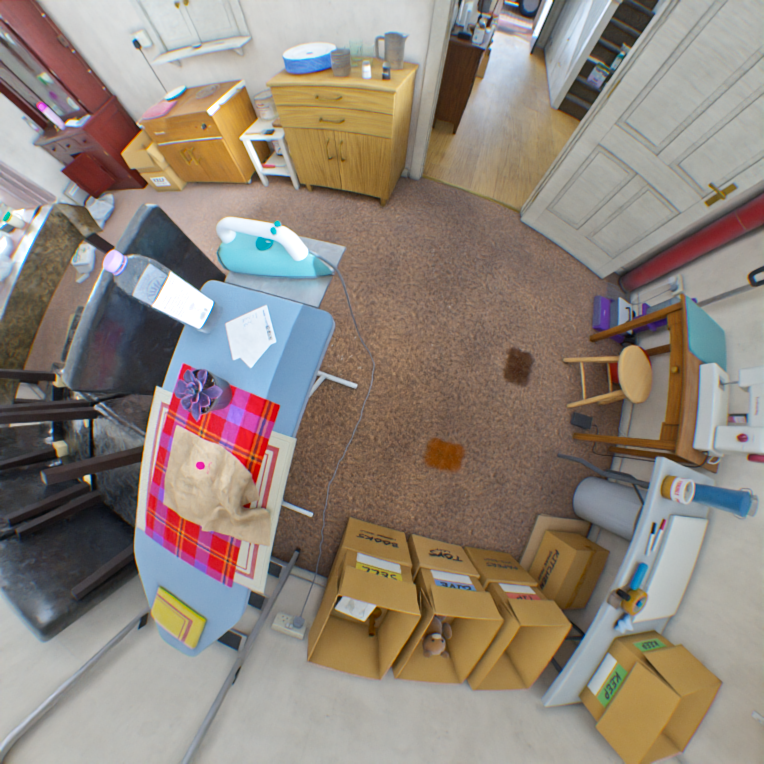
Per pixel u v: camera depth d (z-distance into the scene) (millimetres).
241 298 517
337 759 311
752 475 451
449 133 1641
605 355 1412
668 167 579
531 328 1425
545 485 1314
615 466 1284
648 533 576
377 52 639
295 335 507
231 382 495
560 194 1140
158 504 458
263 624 735
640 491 896
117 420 695
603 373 1397
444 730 436
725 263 674
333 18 560
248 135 1083
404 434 1350
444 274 1459
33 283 815
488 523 1290
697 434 605
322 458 1333
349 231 1492
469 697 581
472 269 1466
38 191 1042
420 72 777
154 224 375
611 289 1469
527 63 1985
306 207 1518
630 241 1062
